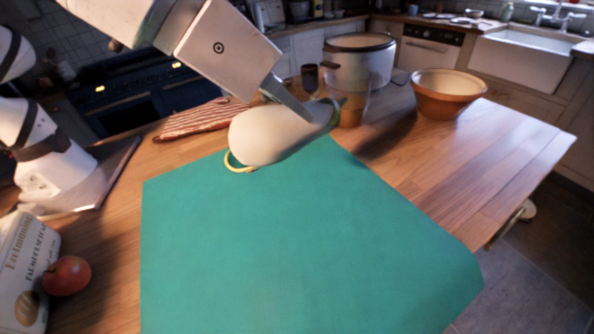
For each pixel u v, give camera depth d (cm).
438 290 28.5
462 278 29.8
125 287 33.1
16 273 27.3
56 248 37.6
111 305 31.0
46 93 137.4
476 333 86.1
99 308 30.7
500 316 89.0
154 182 52.4
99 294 32.4
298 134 25.3
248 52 16.6
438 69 63.7
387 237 35.5
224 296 31.1
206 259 35.9
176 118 73.0
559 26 134.9
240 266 34.4
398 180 44.7
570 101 113.9
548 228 115.9
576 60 103.1
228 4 14.4
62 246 40.1
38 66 156.6
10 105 38.7
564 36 124.1
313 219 39.8
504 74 137.7
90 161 56.8
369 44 83.3
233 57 16.2
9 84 135.3
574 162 121.2
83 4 12.0
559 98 117.1
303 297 30.0
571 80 108.5
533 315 86.3
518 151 46.9
